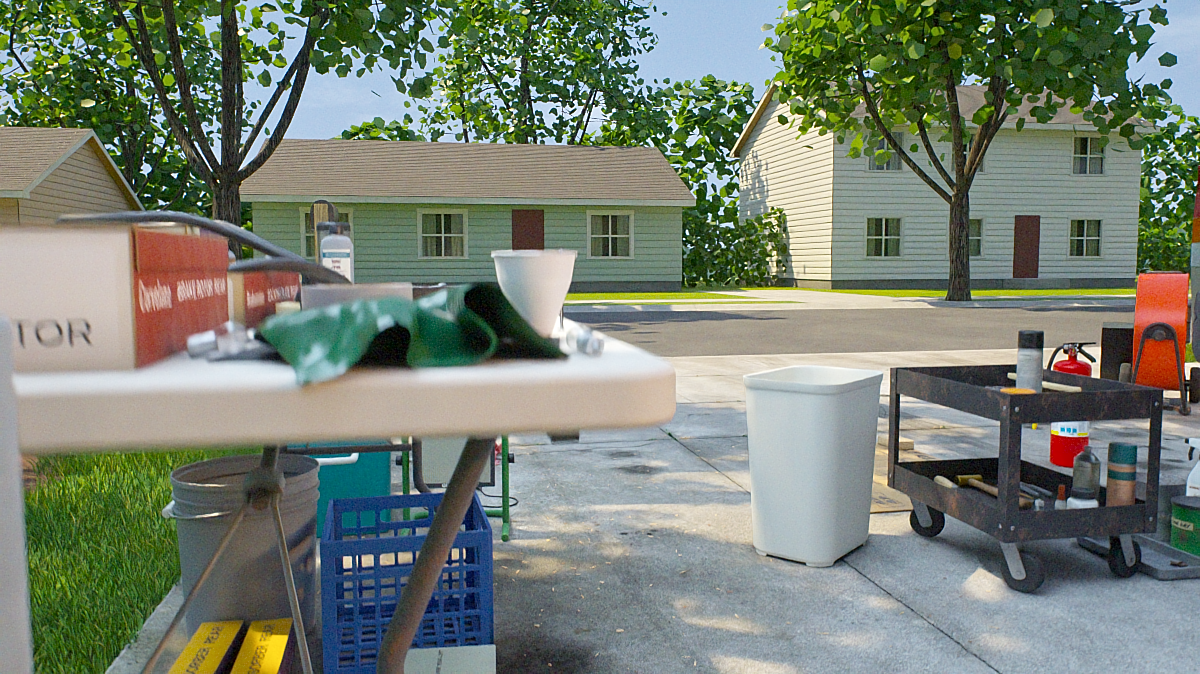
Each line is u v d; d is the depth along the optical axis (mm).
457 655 1550
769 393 2389
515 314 631
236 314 951
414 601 782
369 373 584
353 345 580
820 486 2338
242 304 951
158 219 1324
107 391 547
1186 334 4809
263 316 1047
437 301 782
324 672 1717
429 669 1496
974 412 2260
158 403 552
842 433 2349
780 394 2369
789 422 2362
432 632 1946
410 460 2680
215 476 2030
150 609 2046
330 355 596
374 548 1722
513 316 634
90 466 3531
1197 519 2438
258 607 1838
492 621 1790
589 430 610
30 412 539
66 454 3684
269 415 566
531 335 641
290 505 1862
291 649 1791
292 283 1247
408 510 2689
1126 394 2180
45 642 1794
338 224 2179
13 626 293
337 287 894
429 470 2660
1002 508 2151
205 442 561
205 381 561
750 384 2421
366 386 576
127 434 550
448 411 587
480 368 611
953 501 2359
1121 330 5729
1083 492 2218
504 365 629
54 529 2707
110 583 2192
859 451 2451
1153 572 2282
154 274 645
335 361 581
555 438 705
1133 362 4776
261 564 1831
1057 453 3540
